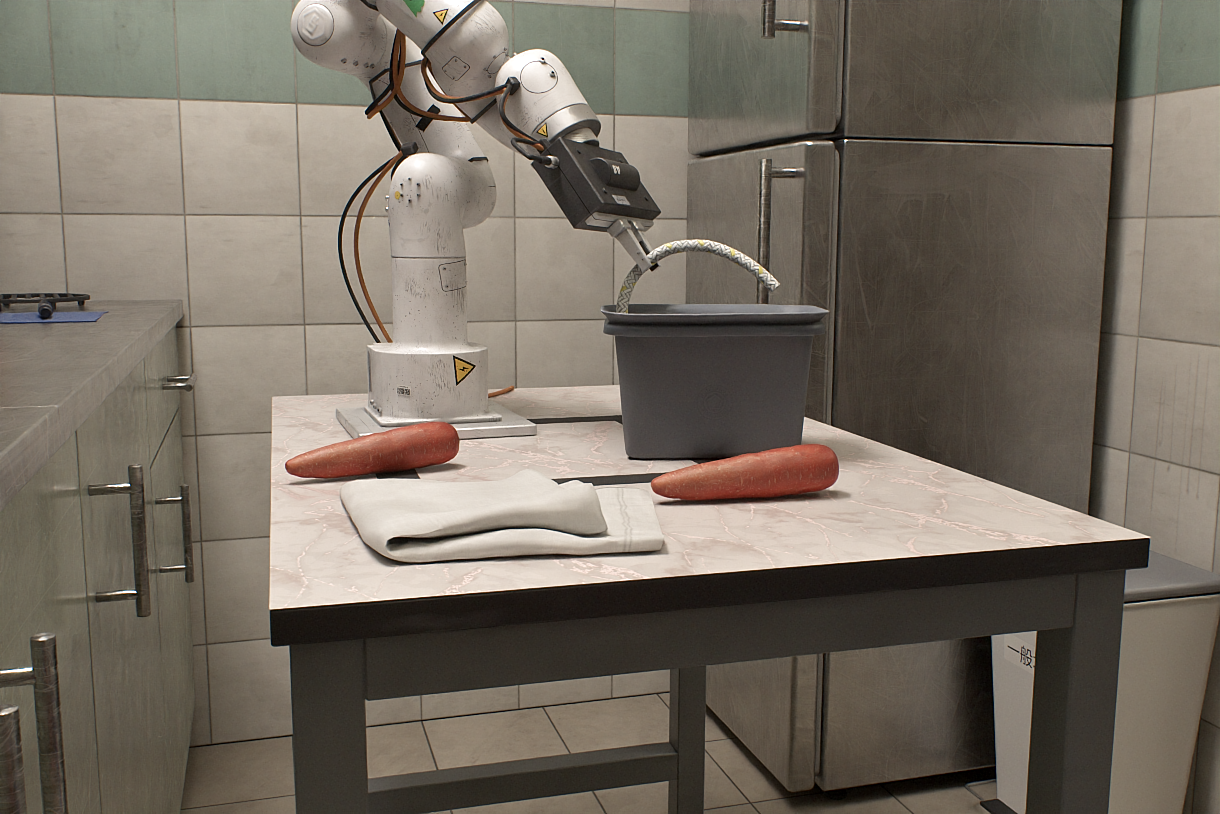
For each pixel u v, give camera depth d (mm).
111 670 1090
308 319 2152
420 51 1330
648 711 2378
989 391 1941
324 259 2145
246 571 2187
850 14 1772
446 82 1219
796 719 1926
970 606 798
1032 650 1830
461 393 1224
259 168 2090
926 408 1910
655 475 1022
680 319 1052
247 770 2110
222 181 2075
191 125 2047
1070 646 829
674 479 908
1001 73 1860
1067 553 802
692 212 2266
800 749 1936
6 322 1518
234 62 2052
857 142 1805
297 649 673
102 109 2002
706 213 2195
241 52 2053
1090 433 2012
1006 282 1919
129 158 2026
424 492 876
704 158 2203
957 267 1889
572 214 1109
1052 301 1950
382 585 701
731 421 1083
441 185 1204
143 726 1325
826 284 1825
